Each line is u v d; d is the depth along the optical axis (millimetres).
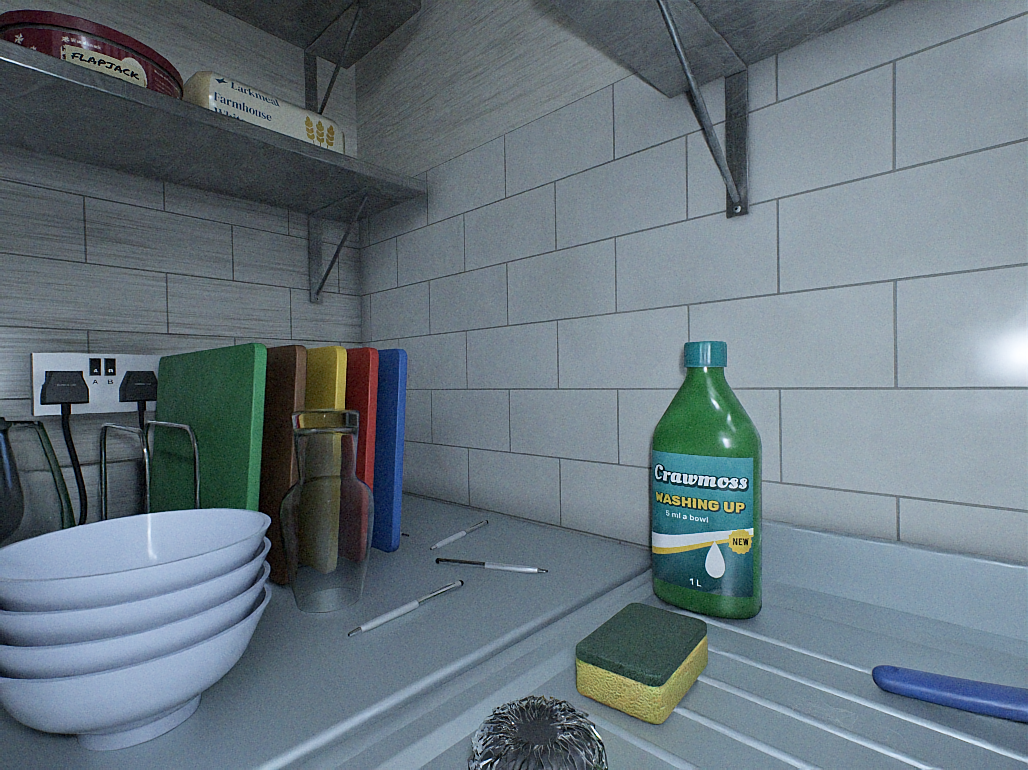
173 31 877
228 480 544
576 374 736
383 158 1052
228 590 325
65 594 275
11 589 273
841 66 514
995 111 440
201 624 306
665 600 503
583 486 731
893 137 487
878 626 455
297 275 1022
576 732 275
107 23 814
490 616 476
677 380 633
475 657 412
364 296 1111
